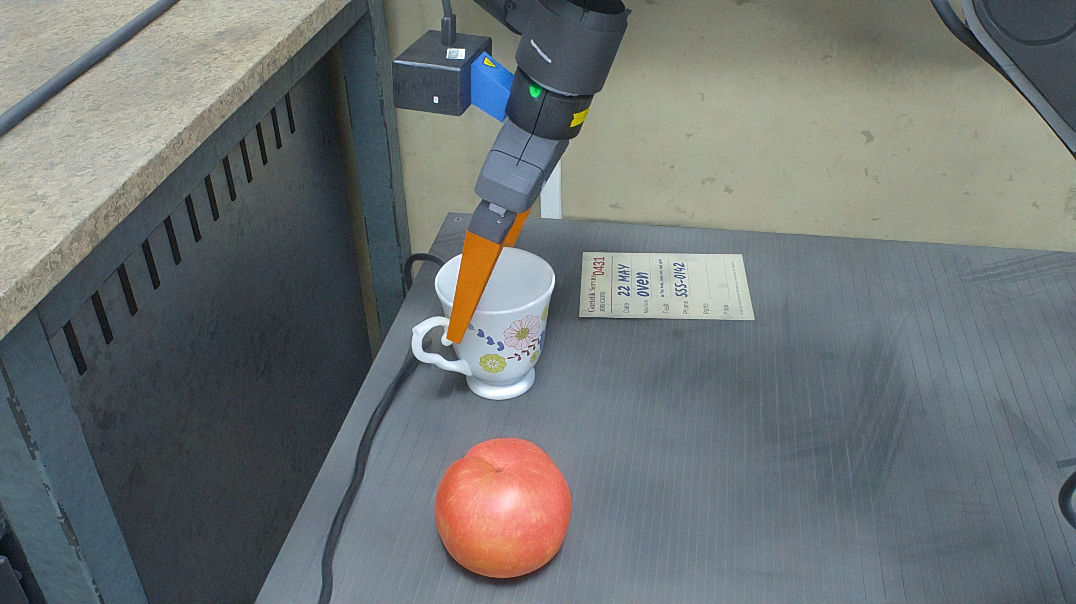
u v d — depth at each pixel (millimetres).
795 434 712
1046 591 589
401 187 970
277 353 835
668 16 862
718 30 862
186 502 696
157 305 639
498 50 906
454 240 950
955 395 743
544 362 789
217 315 723
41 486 456
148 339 631
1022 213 910
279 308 832
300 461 903
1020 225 917
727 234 949
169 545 676
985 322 820
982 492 658
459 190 996
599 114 925
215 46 639
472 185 991
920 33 834
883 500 656
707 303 850
